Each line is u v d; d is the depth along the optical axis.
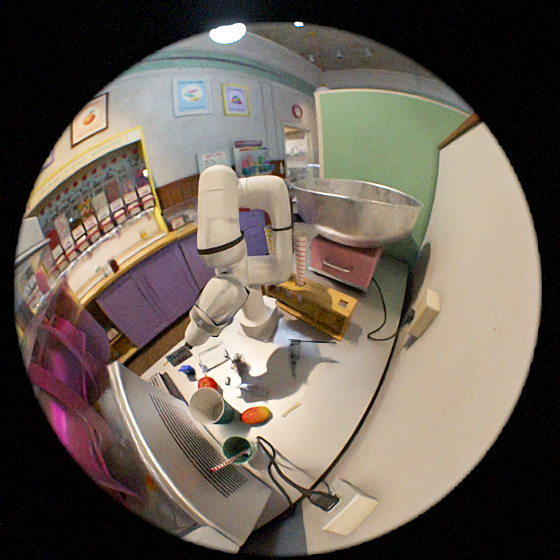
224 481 0.146
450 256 0.271
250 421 0.337
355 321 0.583
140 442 0.103
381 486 0.084
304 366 0.482
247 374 0.476
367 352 0.484
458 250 0.225
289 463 0.270
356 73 1.146
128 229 1.239
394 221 0.399
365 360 0.465
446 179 0.305
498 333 0.059
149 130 0.875
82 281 0.925
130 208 0.941
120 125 0.560
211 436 0.309
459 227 0.224
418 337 0.339
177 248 1.351
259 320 0.537
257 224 2.024
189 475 0.108
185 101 0.906
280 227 0.356
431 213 0.553
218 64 0.687
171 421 0.218
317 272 0.817
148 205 1.098
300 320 0.616
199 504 0.061
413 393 0.216
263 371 0.481
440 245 0.369
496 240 0.079
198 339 0.297
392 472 0.095
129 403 0.146
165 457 0.110
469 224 0.169
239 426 0.355
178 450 0.150
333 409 0.371
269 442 0.318
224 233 0.260
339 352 0.502
